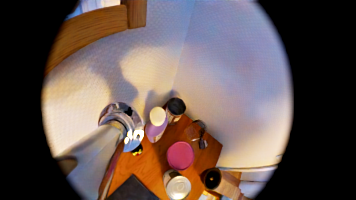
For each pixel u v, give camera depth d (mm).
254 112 177
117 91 134
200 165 275
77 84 62
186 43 227
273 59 78
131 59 122
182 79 331
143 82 190
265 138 164
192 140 312
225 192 625
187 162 215
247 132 227
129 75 140
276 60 72
